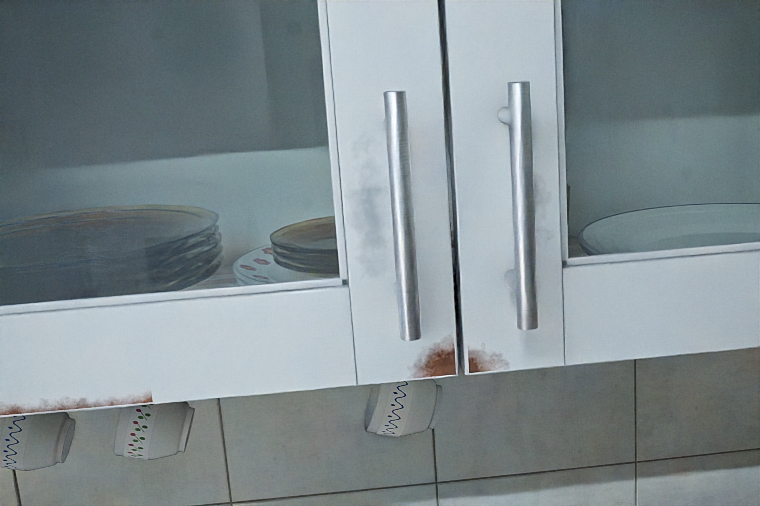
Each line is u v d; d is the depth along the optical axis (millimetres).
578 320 567
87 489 886
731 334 577
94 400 555
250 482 897
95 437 875
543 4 524
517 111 492
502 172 543
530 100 495
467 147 538
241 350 555
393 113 487
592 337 570
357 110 529
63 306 545
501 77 531
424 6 519
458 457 908
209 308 548
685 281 567
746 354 908
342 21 518
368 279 551
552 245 555
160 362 552
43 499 885
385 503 912
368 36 520
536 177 545
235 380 558
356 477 904
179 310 547
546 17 526
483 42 526
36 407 553
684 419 918
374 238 546
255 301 549
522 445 910
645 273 564
